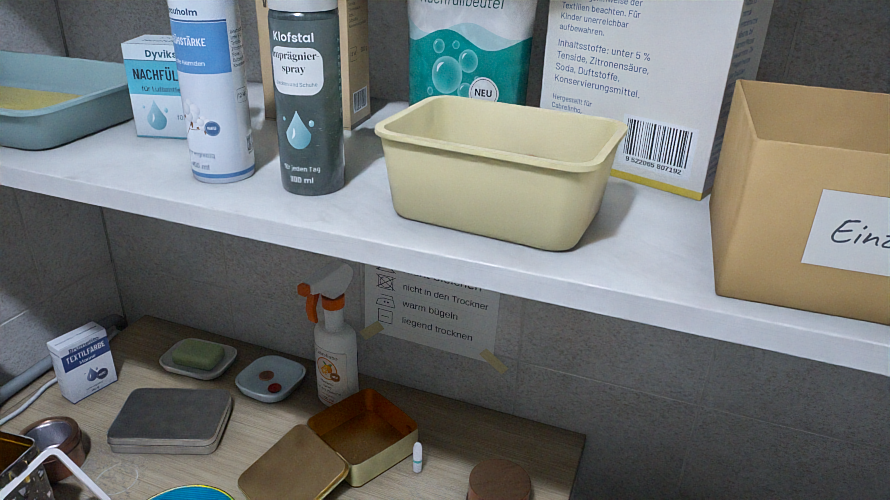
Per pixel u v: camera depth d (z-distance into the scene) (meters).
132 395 1.001
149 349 1.151
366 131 0.756
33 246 1.061
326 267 0.941
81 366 1.013
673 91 0.582
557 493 0.893
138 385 1.066
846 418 0.839
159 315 1.239
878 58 0.667
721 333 0.444
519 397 1.014
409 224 0.543
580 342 0.934
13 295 1.044
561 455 0.955
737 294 0.449
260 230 0.553
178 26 0.548
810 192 0.407
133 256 1.196
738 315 0.435
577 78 0.638
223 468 0.917
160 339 1.178
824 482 0.888
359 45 0.738
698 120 0.577
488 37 0.648
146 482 0.891
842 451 0.860
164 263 1.174
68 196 0.622
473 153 0.483
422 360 1.052
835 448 0.862
